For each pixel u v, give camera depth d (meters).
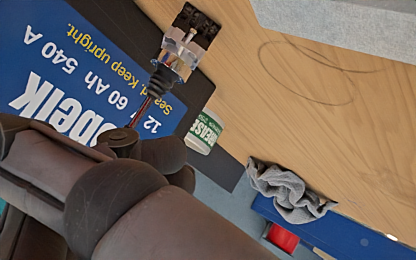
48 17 0.274
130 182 0.069
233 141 0.634
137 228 0.062
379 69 0.202
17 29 0.264
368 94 0.232
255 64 0.286
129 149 0.121
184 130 0.378
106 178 0.069
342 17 0.096
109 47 0.307
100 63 0.306
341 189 0.501
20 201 0.076
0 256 0.078
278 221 0.851
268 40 0.240
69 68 0.292
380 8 0.086
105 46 0.305
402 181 0.340
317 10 0.099
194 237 0.060
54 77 0.286
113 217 0.065
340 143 0.339
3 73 0.265
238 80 0.340
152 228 0.061
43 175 0.076
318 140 0.367
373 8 0.087
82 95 0.303
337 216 0.780
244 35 0.253
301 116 0.332
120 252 0.060
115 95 0.321
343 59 0.212
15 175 0.076
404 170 0.313
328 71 0.233
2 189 0.077
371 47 0.100
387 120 0.249
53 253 0.082
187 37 0.252
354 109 0.261
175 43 0.256
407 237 0.540
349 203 0.553
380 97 0.227
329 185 0.520
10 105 0.273
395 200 0.406
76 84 0.298
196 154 0.724
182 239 0.060
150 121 0.349
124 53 0.317
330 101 0.271
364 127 0.279
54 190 0.073
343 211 0.640
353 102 0.252
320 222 0.794
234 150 0.715
